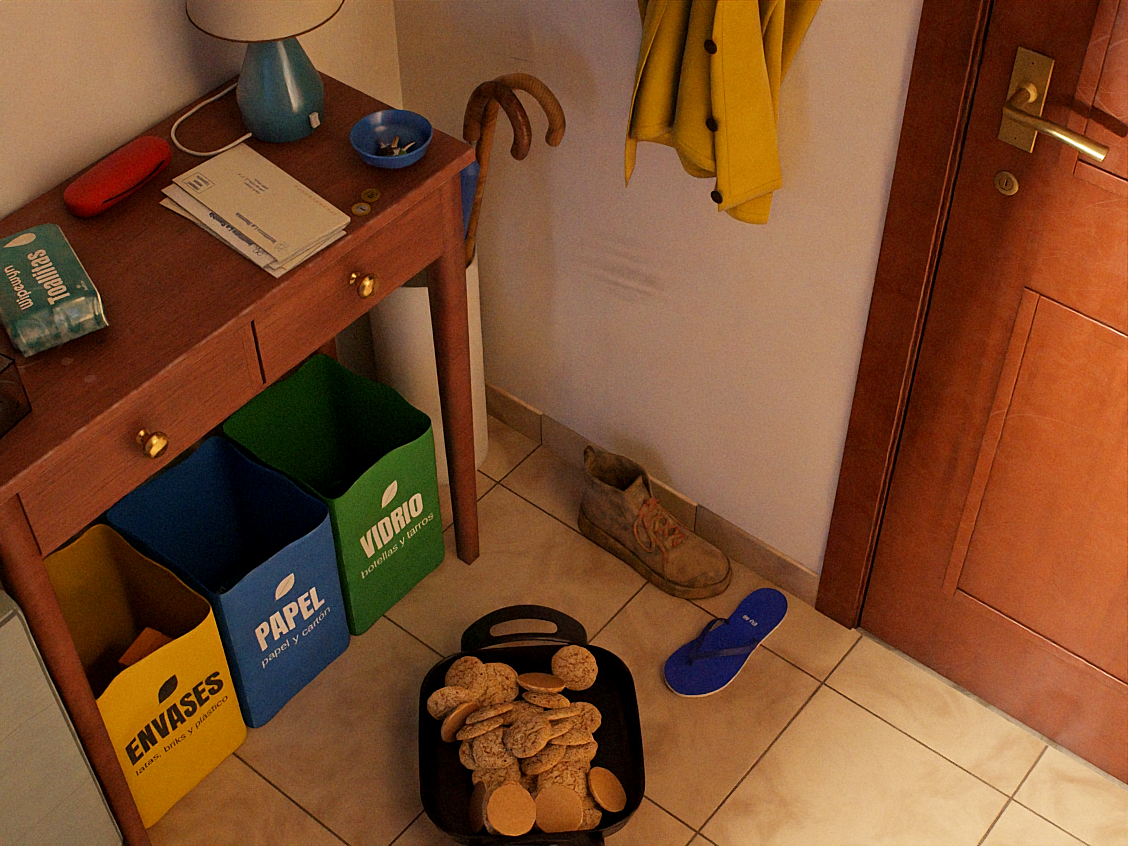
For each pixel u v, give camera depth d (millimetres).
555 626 2511
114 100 1986
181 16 2010
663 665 2458
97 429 1676
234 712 2283
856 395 2170
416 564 2523
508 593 2556
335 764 2333
